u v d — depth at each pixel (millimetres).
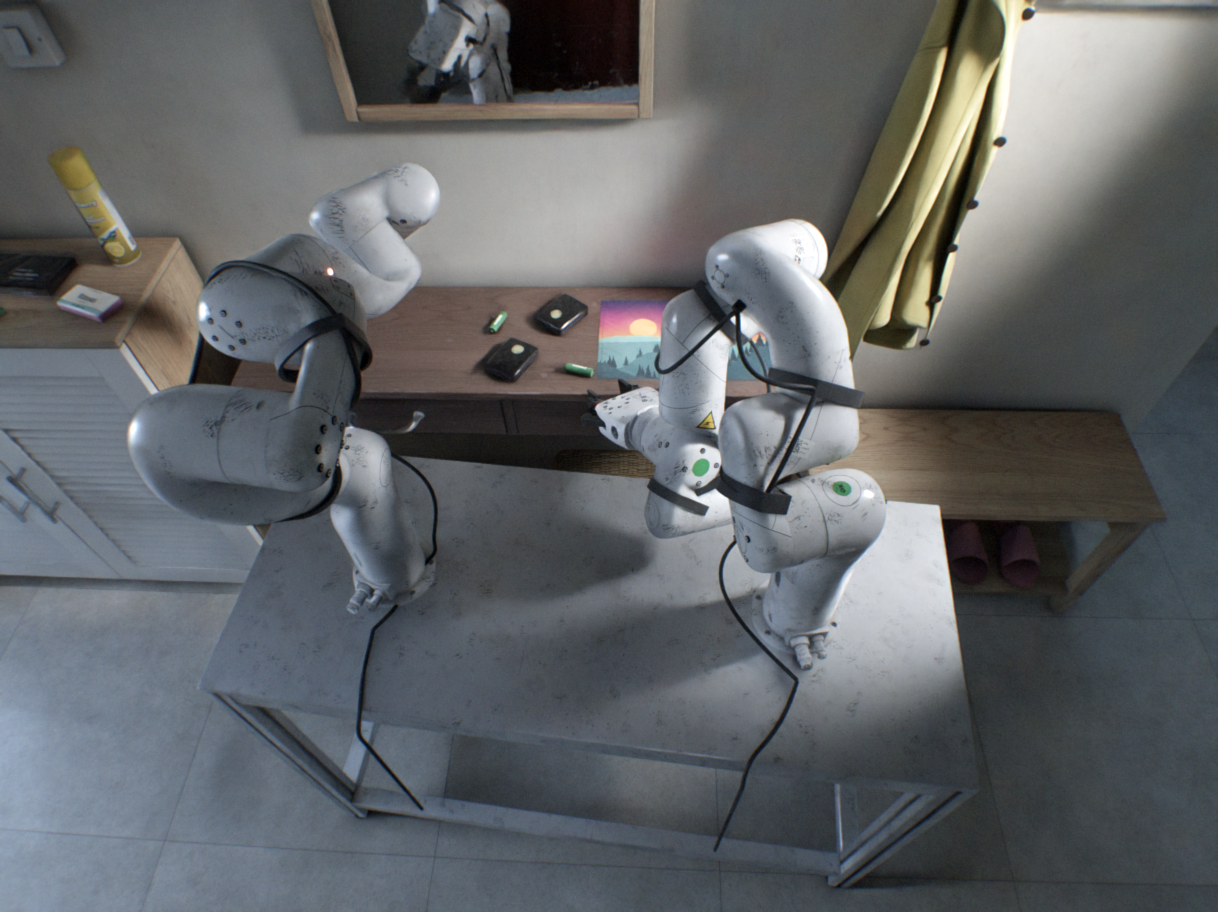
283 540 1224
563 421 1421
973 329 1576
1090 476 1622
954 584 1865
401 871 1613
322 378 651
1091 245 1401
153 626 1981
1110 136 1234
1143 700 1772
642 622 1116
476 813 1549
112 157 1355
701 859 1608
